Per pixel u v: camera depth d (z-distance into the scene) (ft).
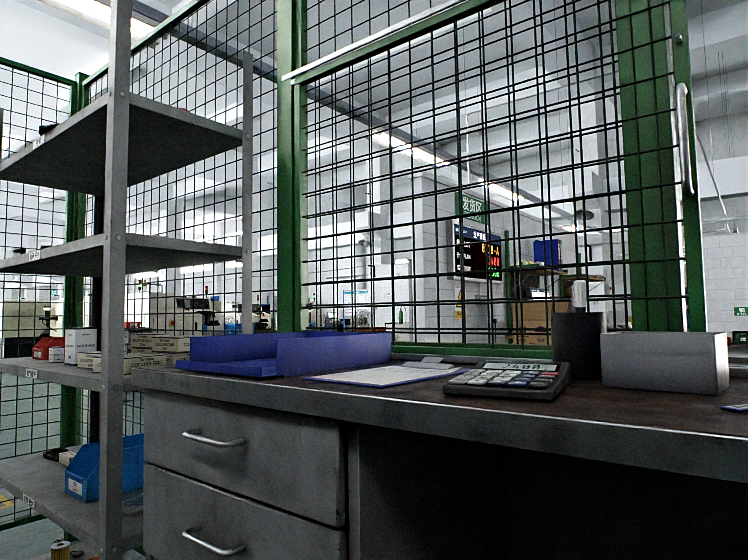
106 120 4.152
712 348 1.854
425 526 2.547
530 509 3.119
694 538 2.571
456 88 3.557
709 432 1.303
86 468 4.796
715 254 30.610
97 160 5.201
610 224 2.876
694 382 1.890
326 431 2.208
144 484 3.183
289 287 4.444
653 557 2.684
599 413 1.571
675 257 2.592
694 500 2.580
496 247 14.128
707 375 1.861
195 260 4.853
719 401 1.732
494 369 2.270
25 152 4.998
